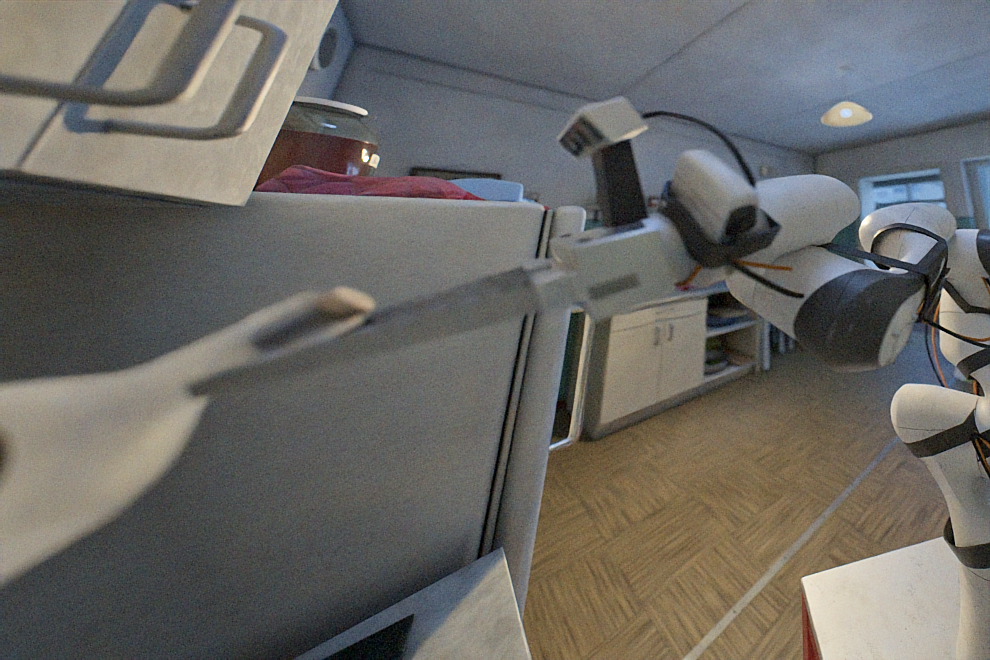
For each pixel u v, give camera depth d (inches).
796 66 79.74
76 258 11.70
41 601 10.37
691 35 66.45
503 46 69.33
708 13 59.81
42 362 11.02
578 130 7.37
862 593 19.33
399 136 68.41
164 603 11.59
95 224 12.03
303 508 13.78
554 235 22.30
